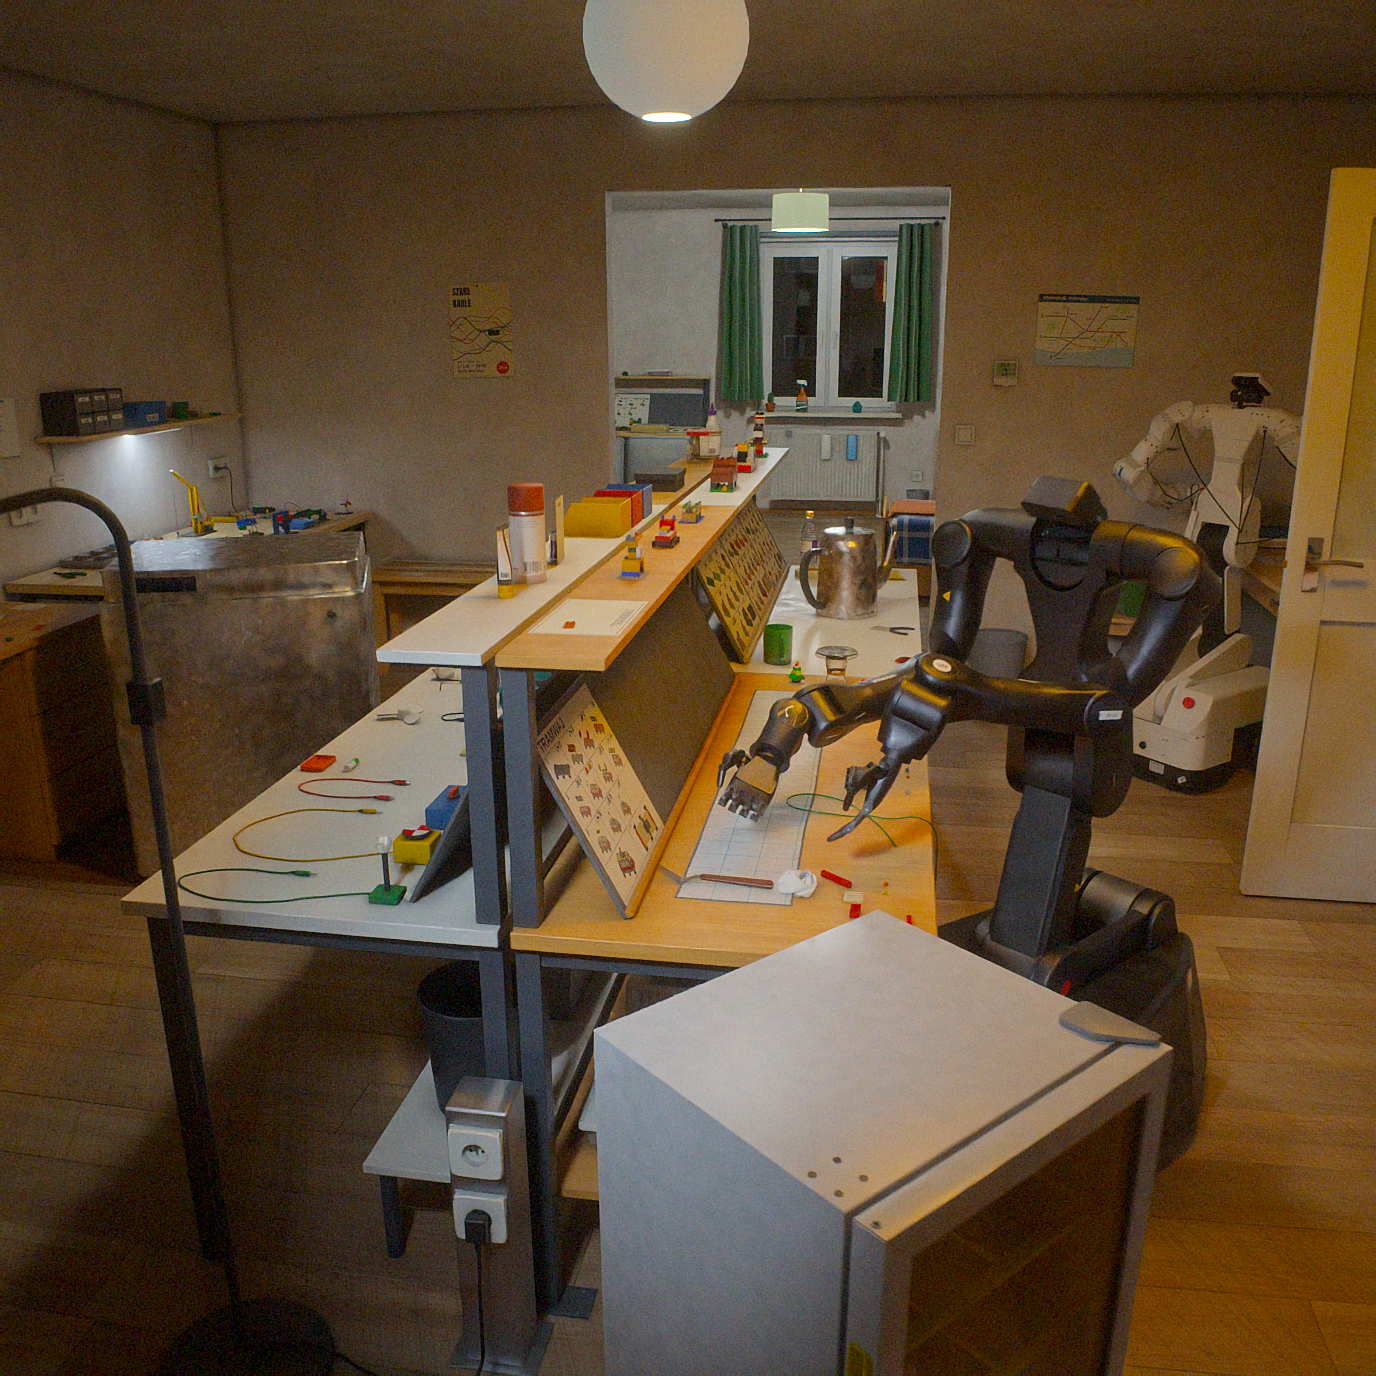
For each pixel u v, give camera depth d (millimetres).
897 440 10544
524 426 5759
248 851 2172
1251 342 5143
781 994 1488
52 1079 2752
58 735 3849
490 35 3962
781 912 1947
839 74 4629
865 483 10567
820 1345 1187
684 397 10661
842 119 5151
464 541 5971
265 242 5700
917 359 10197
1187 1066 2470
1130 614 5120
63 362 4646
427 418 5823
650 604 2058
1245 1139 2540
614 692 2307
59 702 3847
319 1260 2221
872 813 2336
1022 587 5602
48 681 3790
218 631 3500
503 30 3895
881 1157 1194
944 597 2403
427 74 4579
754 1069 1338
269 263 5727
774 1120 1252
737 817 2317
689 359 10629
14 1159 2479
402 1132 2241
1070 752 2330
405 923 1913
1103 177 5052
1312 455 3242
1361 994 3087
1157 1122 1392
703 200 9550
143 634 3474
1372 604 3323
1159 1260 2209
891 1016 1439
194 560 3599
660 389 10744
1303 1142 2525
